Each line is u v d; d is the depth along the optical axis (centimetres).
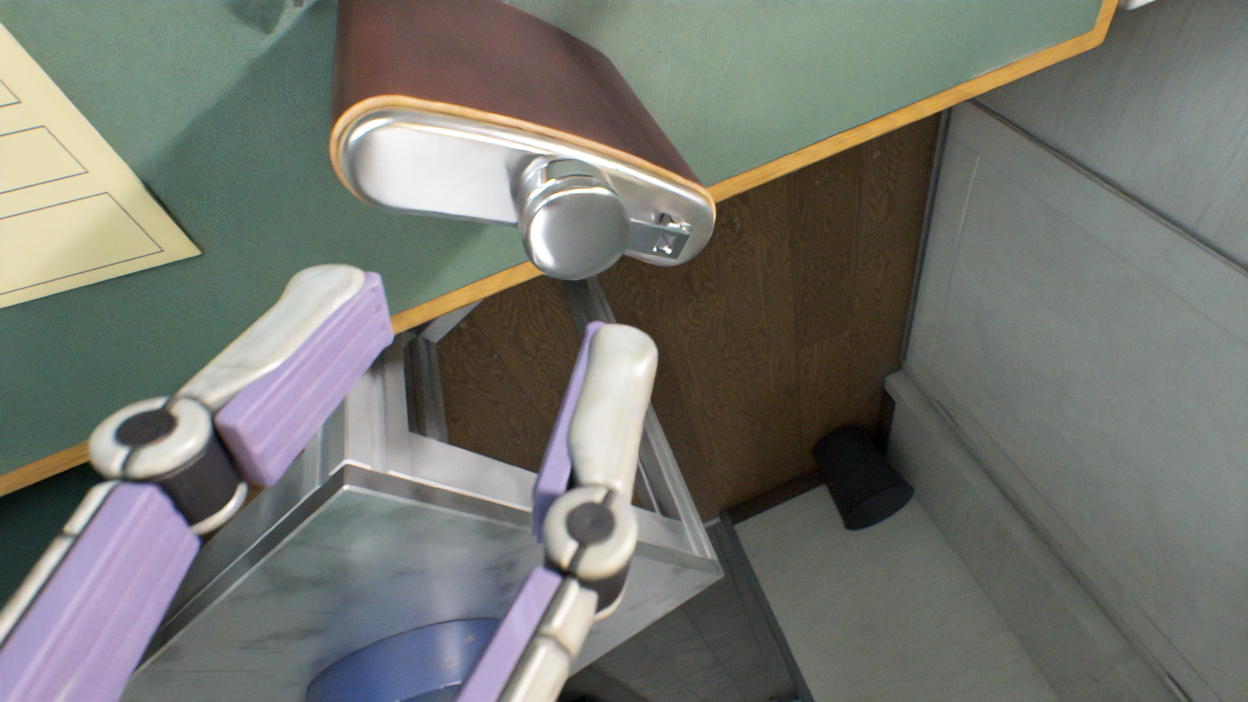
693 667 394.5
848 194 136.0
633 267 128.8
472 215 13.7
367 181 12.3
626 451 8.4
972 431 173.7
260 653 37.4
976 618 194.9
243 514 34.9
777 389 184.9
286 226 23.2
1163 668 135.3
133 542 6.6
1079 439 130.9
